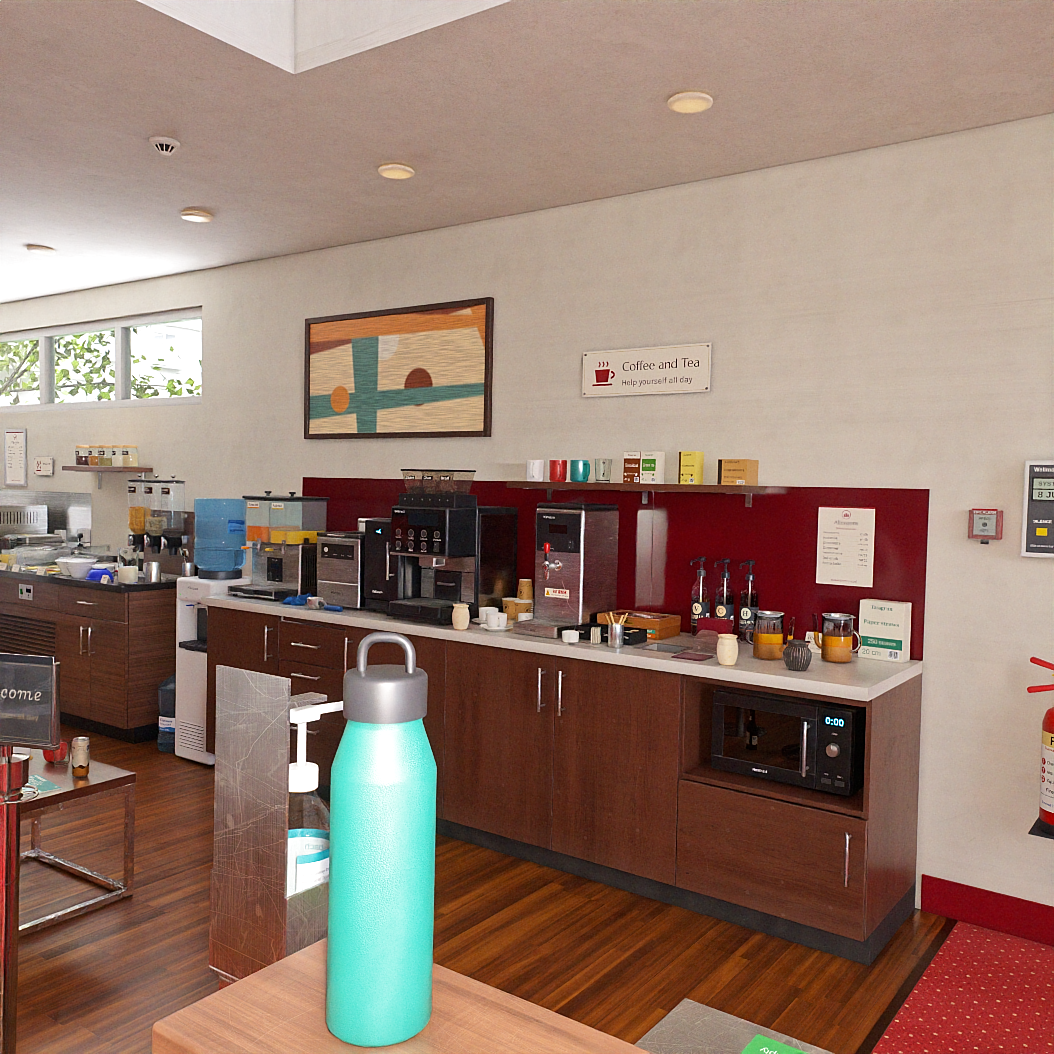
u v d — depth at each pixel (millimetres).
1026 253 3311
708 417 3998
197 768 5061
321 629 4480
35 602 5946
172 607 5631
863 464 3637
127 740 5533
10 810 1868
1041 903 3333
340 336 5227
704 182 3988
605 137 3528
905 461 3550
